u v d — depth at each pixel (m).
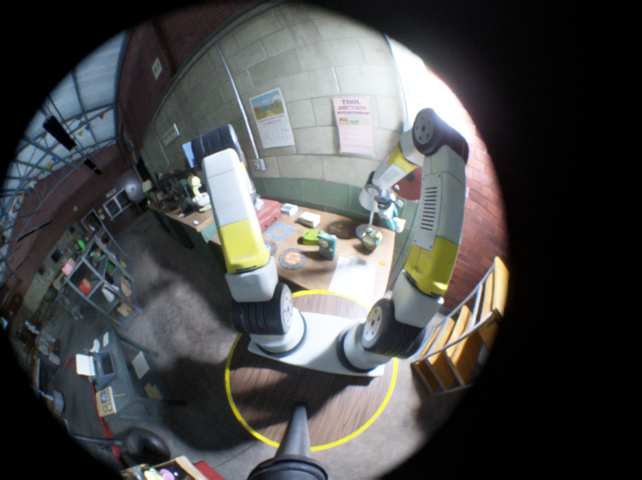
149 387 0.936
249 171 1.421
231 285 0.308
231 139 0.256
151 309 1.925
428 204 0.131
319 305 0.511
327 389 0.300
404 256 0.807
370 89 0.319
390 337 0.174
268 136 0.998
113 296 1.612
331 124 0.650
